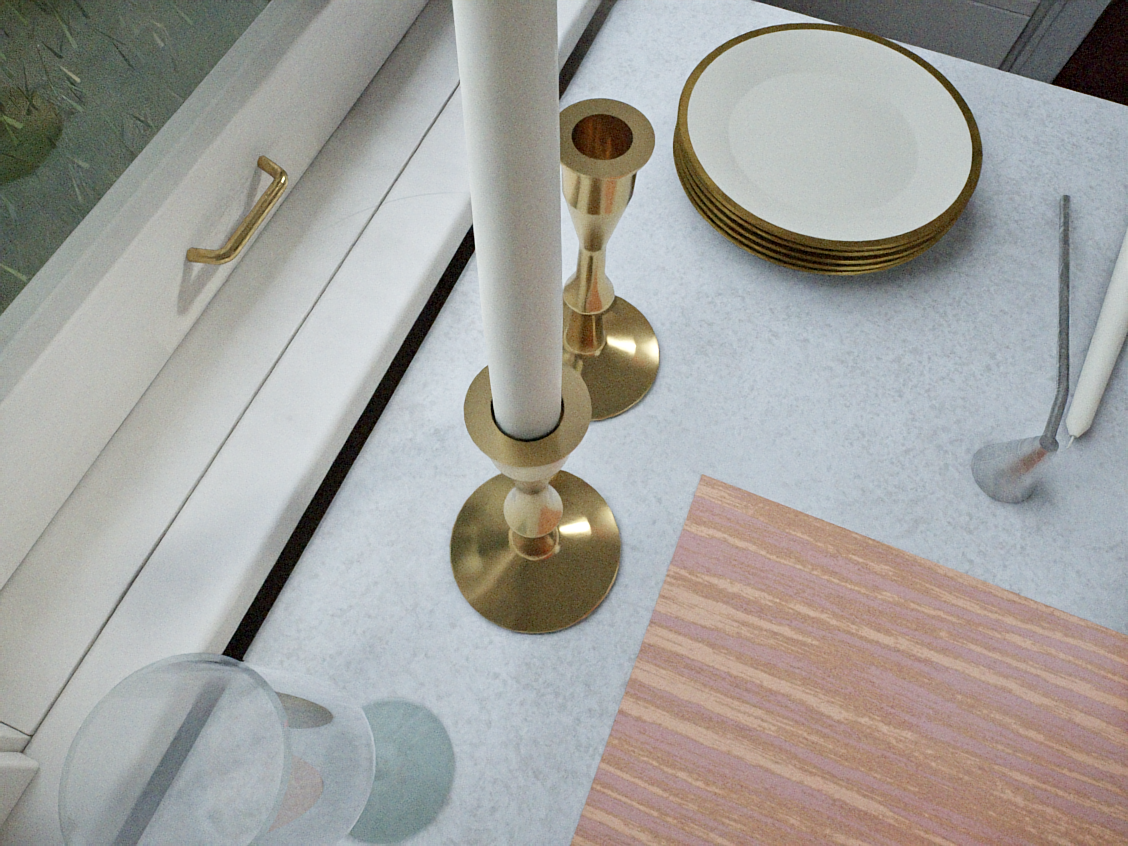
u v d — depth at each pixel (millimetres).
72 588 358
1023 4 1385
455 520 401
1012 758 359
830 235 439
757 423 432
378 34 487
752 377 444
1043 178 512
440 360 445
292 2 428
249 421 396
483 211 148
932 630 383
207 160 382
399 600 386
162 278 382
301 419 397
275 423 396
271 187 410
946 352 454
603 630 382
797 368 447
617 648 378
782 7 1561
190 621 353
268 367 410
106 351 364
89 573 361
